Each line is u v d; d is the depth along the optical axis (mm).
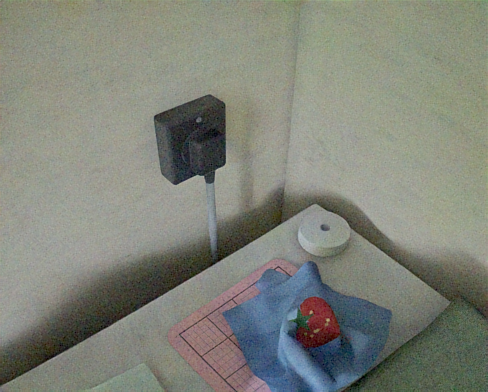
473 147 582
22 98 490
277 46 728
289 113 858
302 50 756
